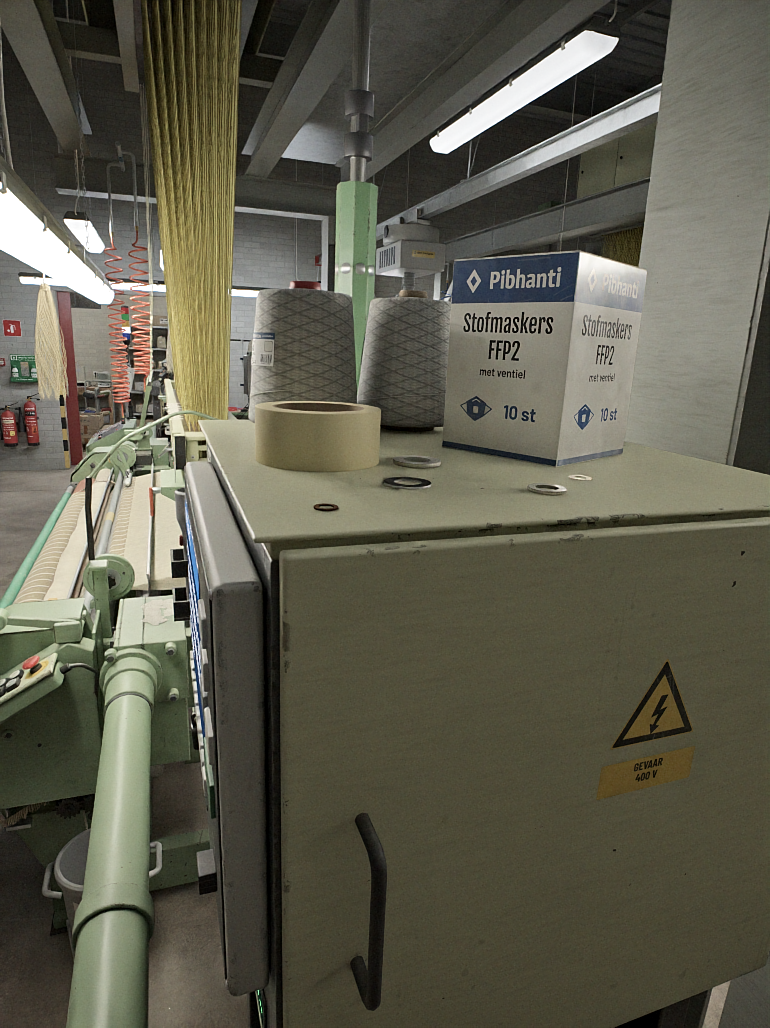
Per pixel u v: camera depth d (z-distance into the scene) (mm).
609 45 2408
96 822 991
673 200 794
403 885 427
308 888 400
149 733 1255
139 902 847
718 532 439
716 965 589
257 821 410
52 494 7103
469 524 385
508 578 389
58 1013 1670
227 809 401
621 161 5852
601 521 423
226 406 2059
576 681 430
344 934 421
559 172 9663
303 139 4324
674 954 559
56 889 1901
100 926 800
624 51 7038
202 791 2545
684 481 547
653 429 849
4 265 7605
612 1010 550
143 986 752
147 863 941
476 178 4196
